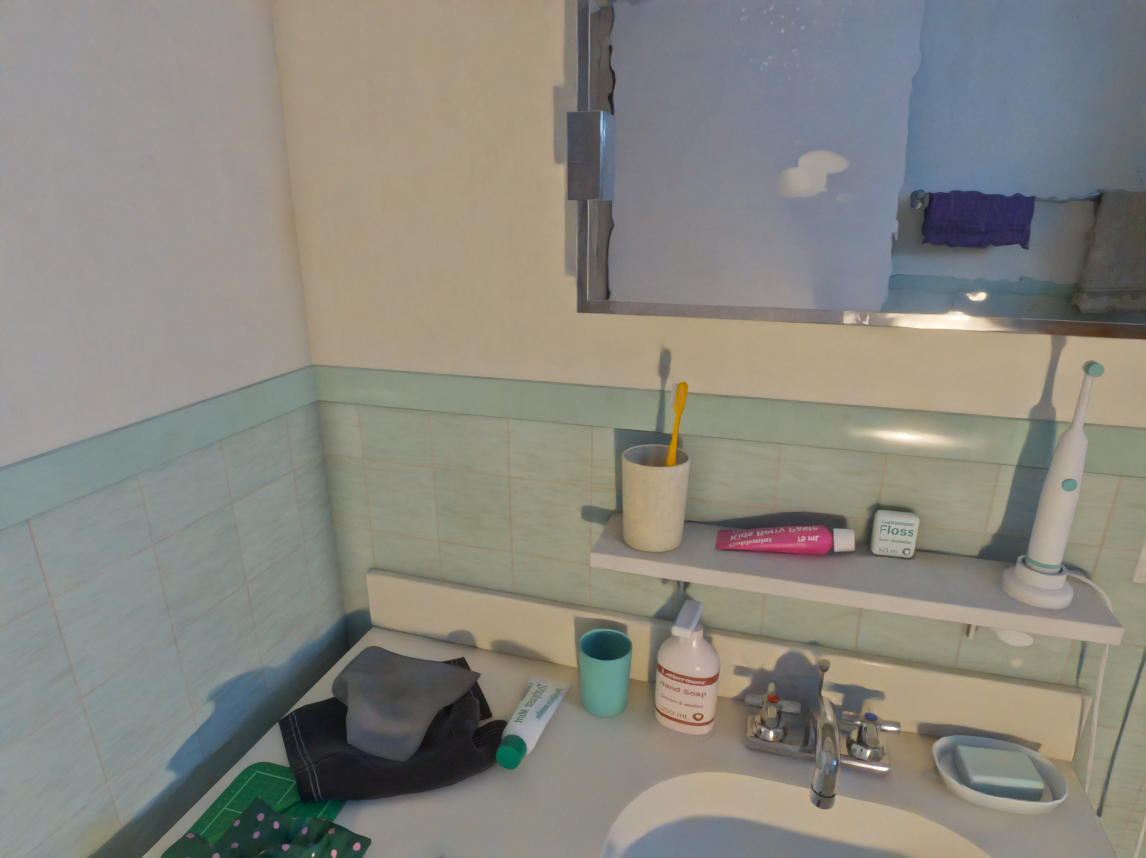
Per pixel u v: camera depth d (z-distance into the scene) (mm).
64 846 601
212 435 728
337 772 684
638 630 837
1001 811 662
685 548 725
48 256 548
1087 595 628
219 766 784
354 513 940
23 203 525
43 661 571
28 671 559
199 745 751
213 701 767
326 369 877
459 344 813
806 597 659
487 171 737
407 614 947
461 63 709
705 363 729
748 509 761
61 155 549
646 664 849
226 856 565
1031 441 646
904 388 674
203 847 561
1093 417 629
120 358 621
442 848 630
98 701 625
